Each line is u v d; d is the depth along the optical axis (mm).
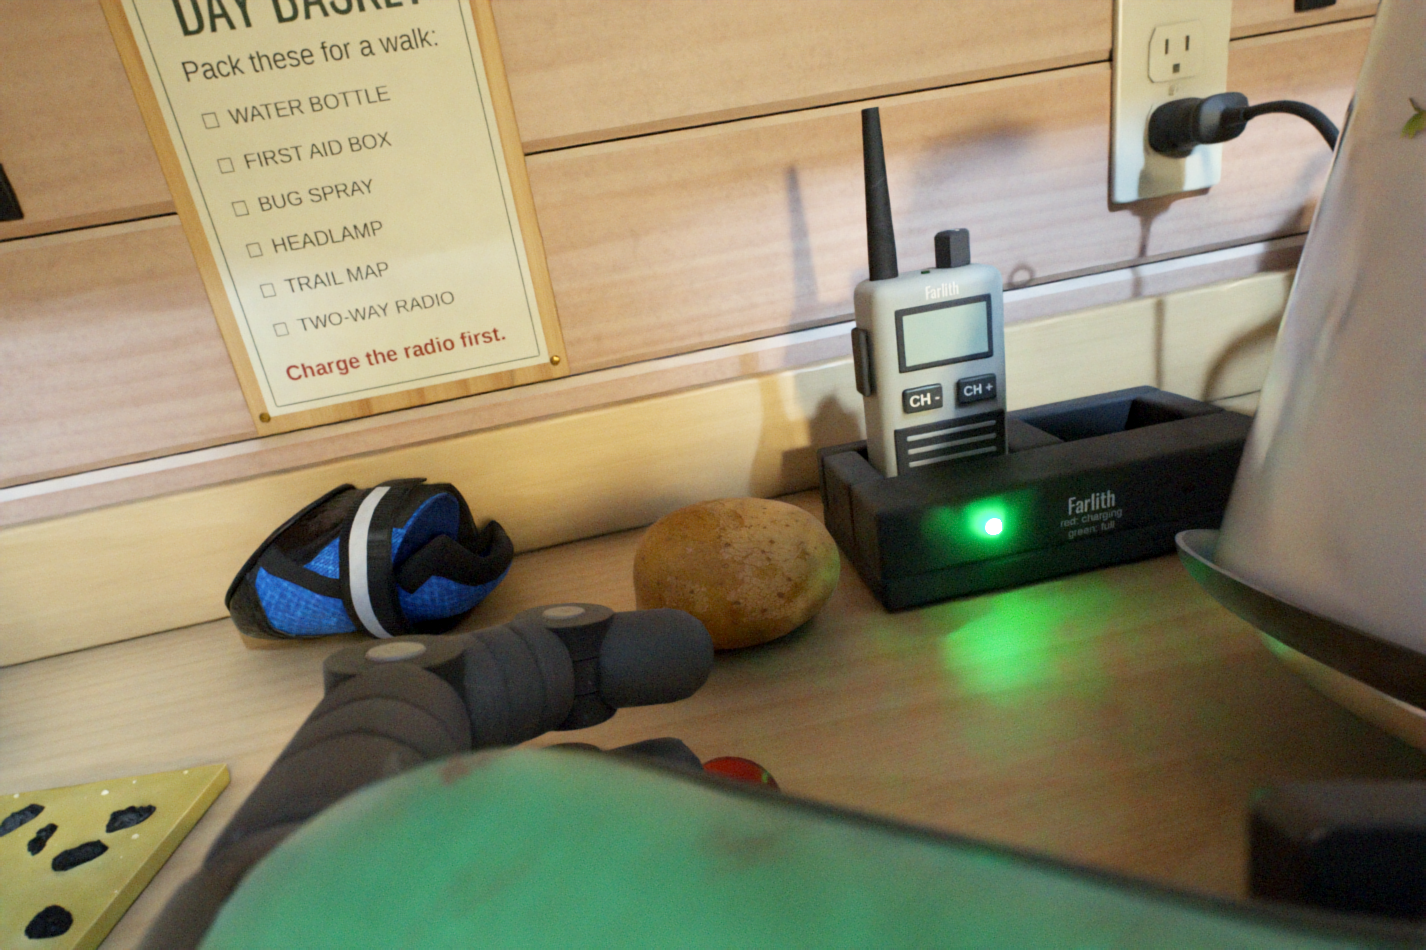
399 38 363
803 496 456
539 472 431
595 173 406
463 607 355
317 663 361
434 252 394
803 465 456
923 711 260
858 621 319
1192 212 470
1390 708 141
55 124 360
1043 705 253
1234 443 311
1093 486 309
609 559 418
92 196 371
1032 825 209
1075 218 458
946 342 320
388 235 388
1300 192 478
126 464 419
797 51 405
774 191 424
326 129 369
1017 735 242
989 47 420
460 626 373
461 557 337
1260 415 184
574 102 394
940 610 317
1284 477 163
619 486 441
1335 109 465
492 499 431
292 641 387
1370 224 153
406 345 405
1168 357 476
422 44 365
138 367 397
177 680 368
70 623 412
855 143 424
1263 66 449
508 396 436
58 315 384
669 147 408
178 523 406
